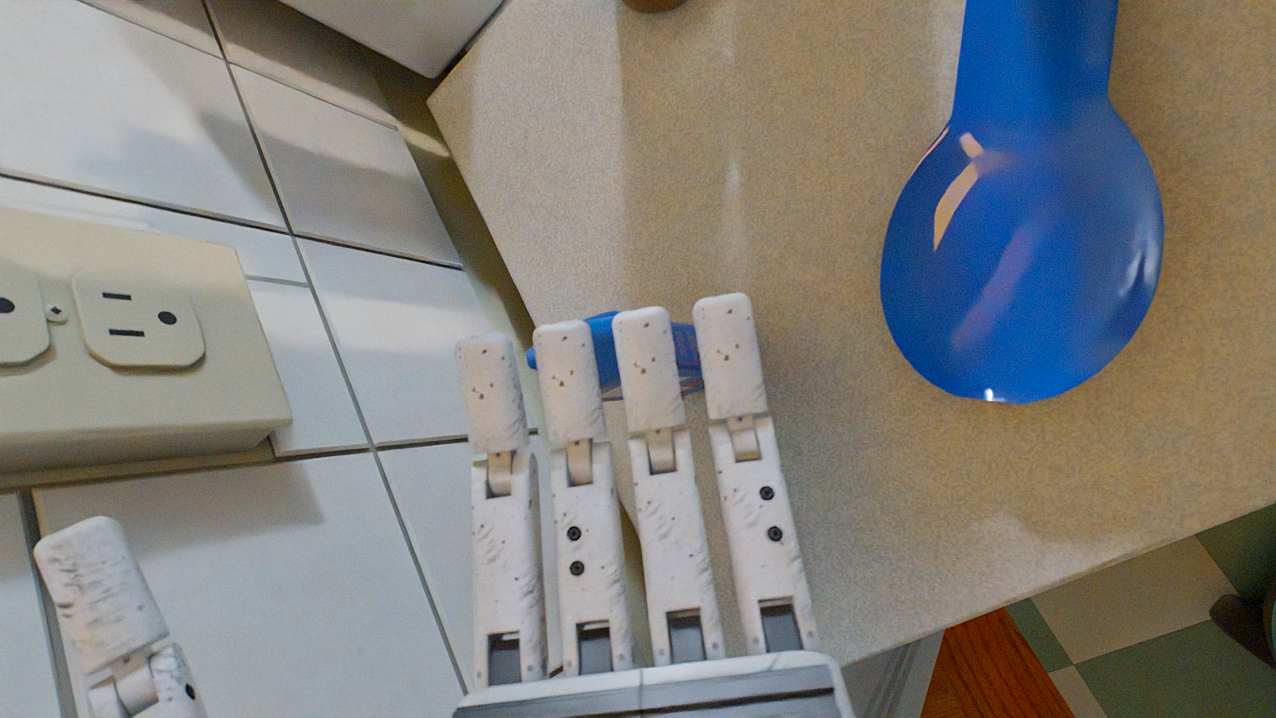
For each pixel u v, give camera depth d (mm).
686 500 152
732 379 157
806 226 285
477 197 384
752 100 299
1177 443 220
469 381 162
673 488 154
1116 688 952
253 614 194
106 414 174
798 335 286
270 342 252
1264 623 733
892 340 266
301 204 308
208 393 200
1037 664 1001
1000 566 245
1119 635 952
